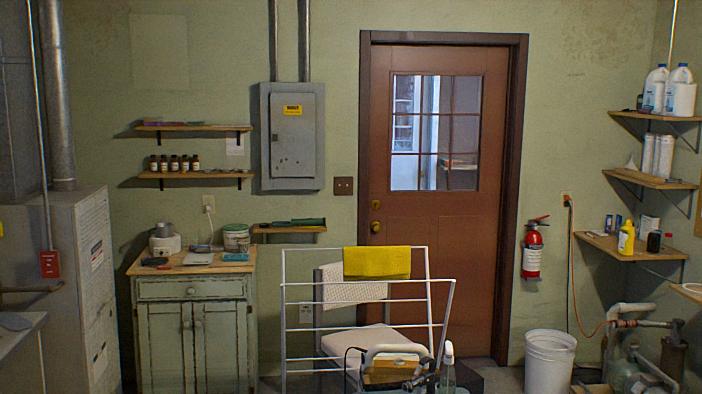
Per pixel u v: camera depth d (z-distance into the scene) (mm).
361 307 3758
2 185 2421
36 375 2471
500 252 3879
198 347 3188
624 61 3646
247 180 3537
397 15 3444
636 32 3618
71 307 2535
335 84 3483
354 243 3686
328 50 3440
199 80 3395
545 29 3554
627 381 3036
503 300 3856
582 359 4021
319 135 3436
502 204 3825
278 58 3419
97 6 3260
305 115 3381
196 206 3534
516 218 3754
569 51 3596
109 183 3453
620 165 3776
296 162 3428
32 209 2438
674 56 3439
